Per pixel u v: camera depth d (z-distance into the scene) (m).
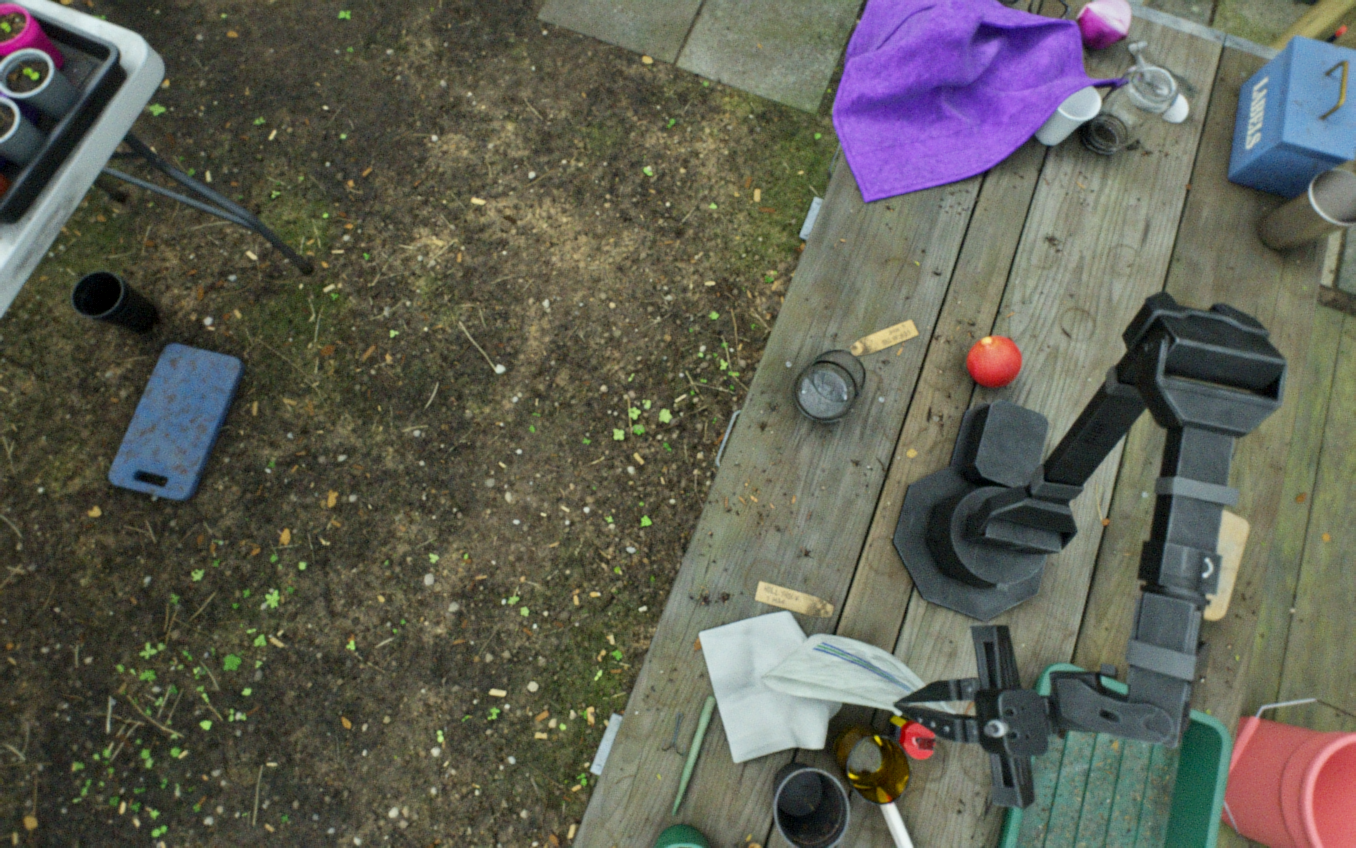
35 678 1.603
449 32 2.039
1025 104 1.015
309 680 1.613
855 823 0.833
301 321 1.821
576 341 1.821
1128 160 1.054
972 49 1.059
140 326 1.779
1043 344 0.982
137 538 1.680
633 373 1.804
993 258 1.012
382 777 1.566
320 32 2.033
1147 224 1.029
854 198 1.032
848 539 0.913
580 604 1.661
